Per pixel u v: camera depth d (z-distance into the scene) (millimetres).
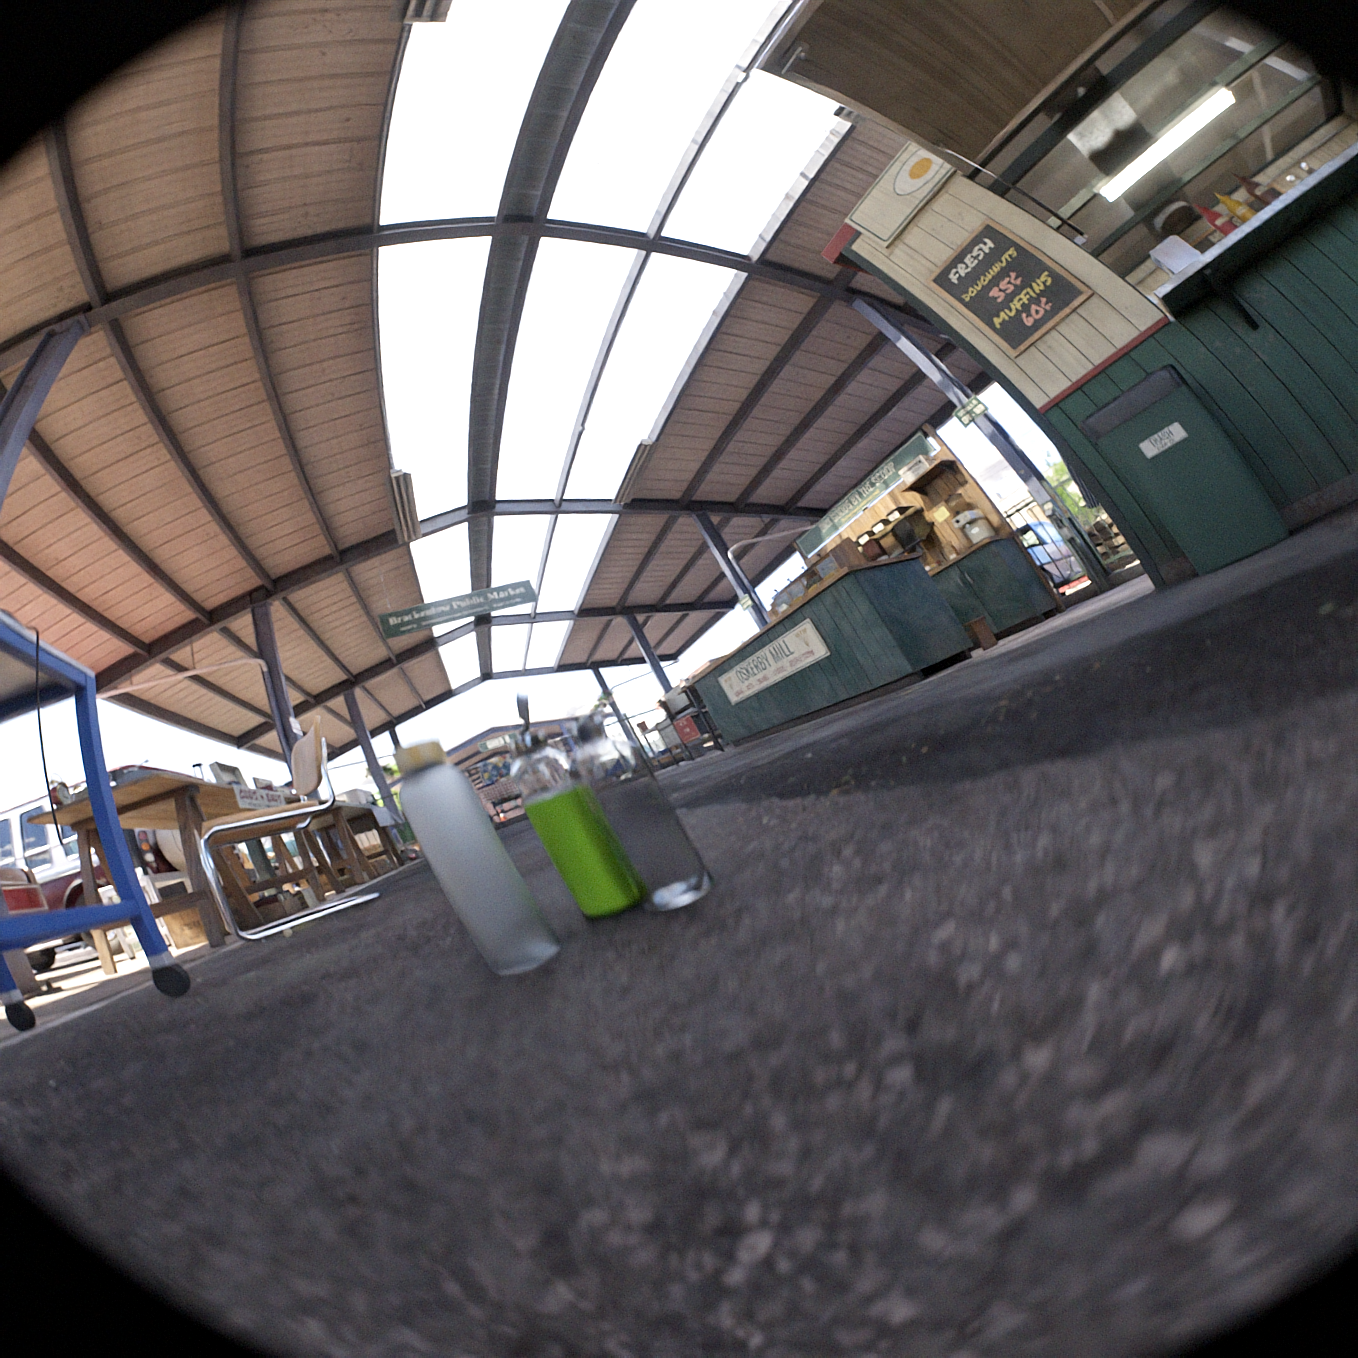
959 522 3903
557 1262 52
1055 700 598
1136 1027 86
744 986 217
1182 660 443
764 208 3309
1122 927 134
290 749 5112
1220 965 87
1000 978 144
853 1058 131
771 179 2944
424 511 6734
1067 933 150
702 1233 62
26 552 2062
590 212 3054
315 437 4093
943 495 4200
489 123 1737
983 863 252
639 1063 166
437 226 2543
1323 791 121
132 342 1638
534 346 4689
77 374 1432
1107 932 137
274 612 6244
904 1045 128
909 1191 63
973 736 628
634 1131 116
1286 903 90
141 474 2724
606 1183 89
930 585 3071
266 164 1111
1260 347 790
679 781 2529
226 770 2305
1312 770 138
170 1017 308
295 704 9244
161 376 2115
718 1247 56
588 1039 199
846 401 6852
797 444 7849
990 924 186
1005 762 436
